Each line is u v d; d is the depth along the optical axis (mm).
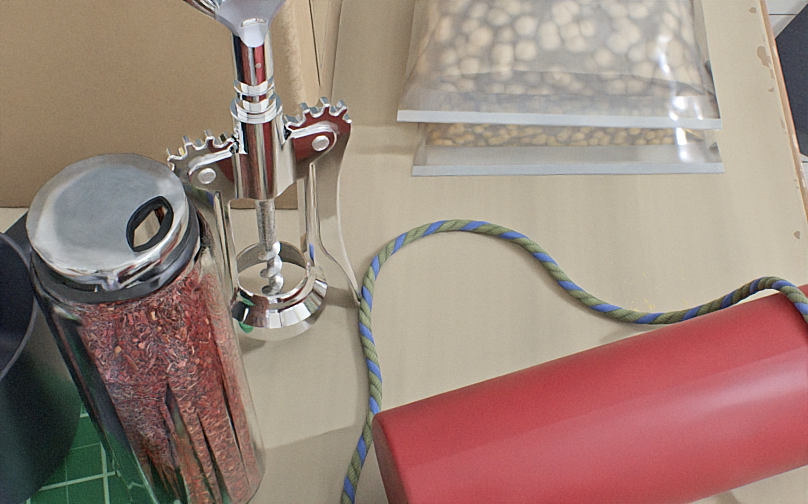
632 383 353
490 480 339
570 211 470
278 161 366
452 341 432
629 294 442
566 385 354
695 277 446
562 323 435
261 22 330
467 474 339
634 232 461
